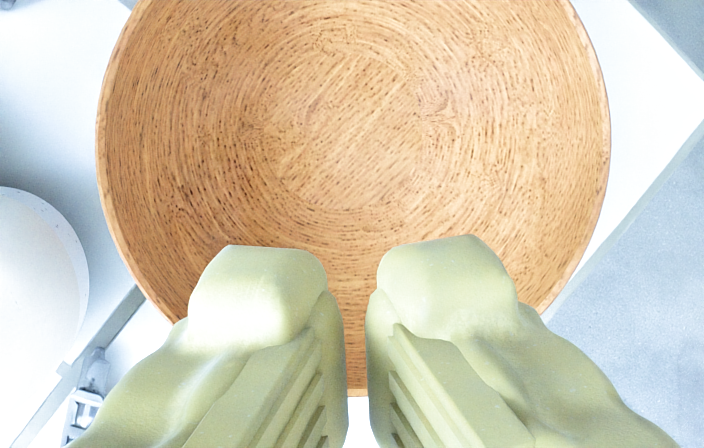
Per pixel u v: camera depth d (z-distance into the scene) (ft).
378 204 0.786
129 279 0.805
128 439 0.289
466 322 0.336
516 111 0.730
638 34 0.807
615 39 0.805
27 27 0.749
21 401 0.612
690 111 0.827
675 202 3.795
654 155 0.832
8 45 0.750
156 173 0.690
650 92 0.819
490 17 0.700
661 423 4.013
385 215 0.783
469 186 0.764
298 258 0.356
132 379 0.322
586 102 0.655
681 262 3.855
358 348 0.713
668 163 0.835
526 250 0.713
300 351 0.333
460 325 0.335
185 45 0.681
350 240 0.778
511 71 0.719
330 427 0.369
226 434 0.280
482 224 0.752
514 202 0.737
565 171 0.694
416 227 0.776
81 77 0.764
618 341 3.898
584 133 0.667
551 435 0.270
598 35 0.803
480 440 0.271
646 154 0.831
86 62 0.762
